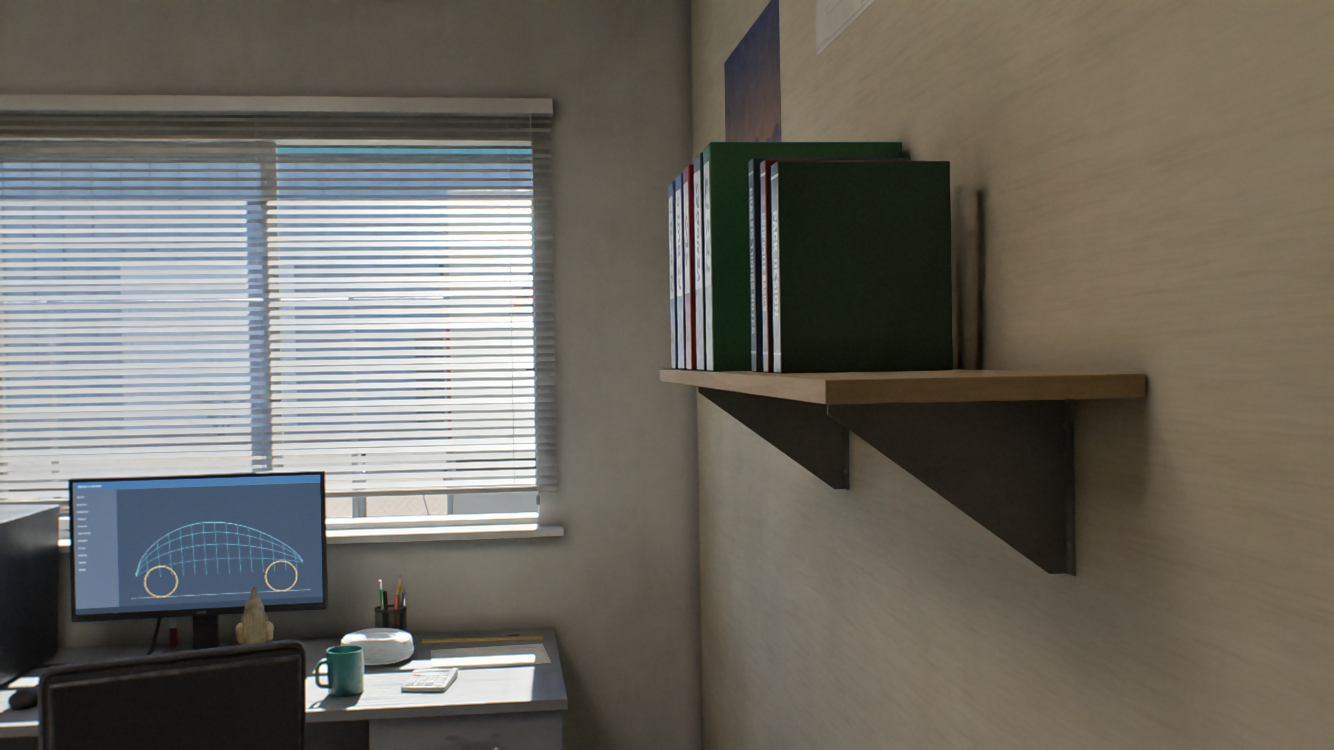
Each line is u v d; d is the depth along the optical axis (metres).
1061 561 1.211
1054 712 1.252
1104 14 1.122
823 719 2.177
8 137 3.288
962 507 1.199
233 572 3.189
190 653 2.209
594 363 3.519
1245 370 0.919
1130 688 1.098
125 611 3.142
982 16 1.405
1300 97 0.850
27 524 3.065
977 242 1.432
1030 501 1.207
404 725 2.747
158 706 2.161
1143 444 1.068
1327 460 0.829
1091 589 1.168
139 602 3.147
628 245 3.526
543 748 2.784
